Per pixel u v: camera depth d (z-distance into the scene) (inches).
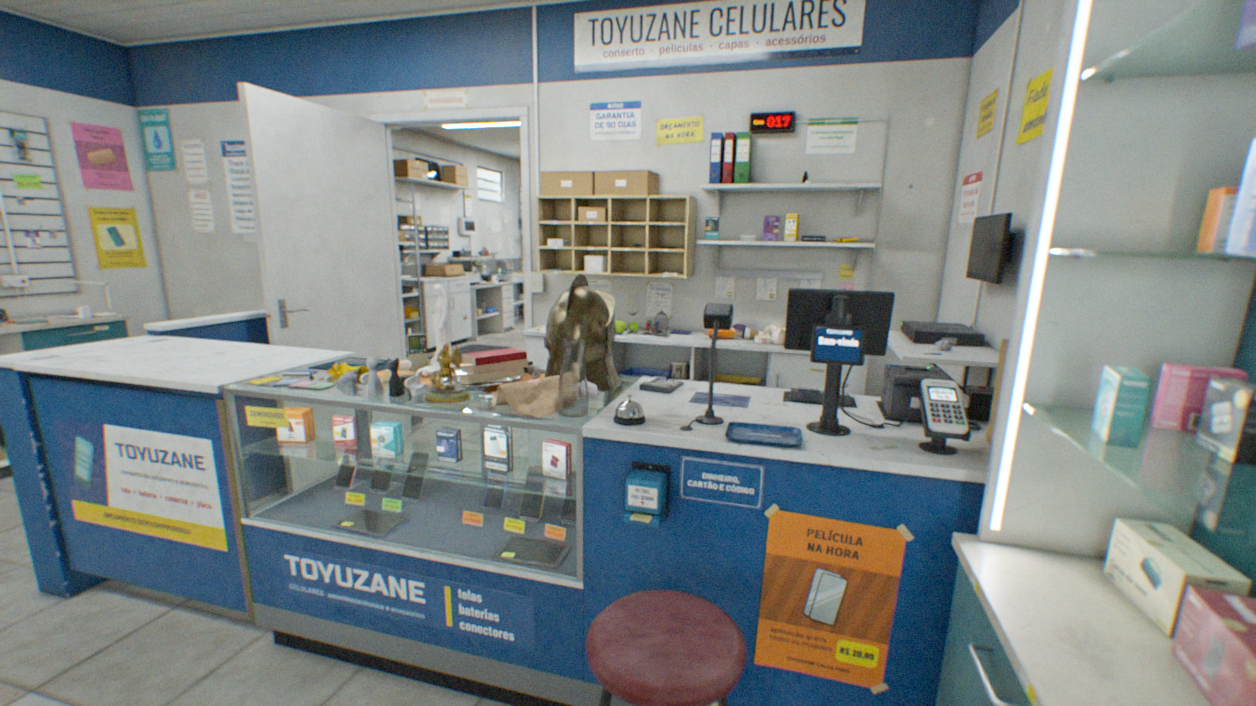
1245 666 25.75
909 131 110.18
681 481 55.01
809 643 54.74
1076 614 34.53
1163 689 28.77
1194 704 27.85
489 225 348.20
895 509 50.02
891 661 52.98
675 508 55.88
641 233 128.34
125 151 159.67
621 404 57.74
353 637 71.87
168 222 166.74
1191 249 35.88
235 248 161.84
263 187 109.84
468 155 320.92
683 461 54.52
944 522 49.09
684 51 118.29
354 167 132.09
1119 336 37.88
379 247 142.10
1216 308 36.14
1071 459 40.18
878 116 111.10
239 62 148.82
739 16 114.12
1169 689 28.77
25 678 71.79
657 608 46.72
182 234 166.20
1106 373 33.24
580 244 127.49
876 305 54.78
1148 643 32.11
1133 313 37.41
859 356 52.51
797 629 54.78
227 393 69.34
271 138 110.73
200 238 164.63
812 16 110.61
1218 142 34.46
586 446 57.20
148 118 160.77
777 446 51.94
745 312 125.93
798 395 66.29
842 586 52.75
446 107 135.45
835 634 53.87
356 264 134.97
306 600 72.94
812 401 65.98
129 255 162.53
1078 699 28.02
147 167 164.60
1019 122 78.55
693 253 124.89
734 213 122.28
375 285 141.72
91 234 153.48
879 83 109.92
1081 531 40.95
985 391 60.74
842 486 50.89
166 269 170.73
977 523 48.36
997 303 81.45
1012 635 32.55
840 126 113.25
